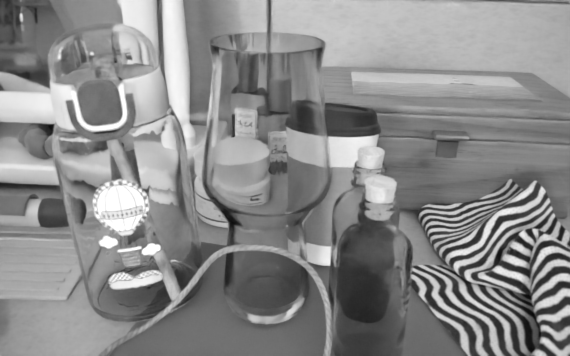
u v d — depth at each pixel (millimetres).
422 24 570
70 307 334
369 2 564
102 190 281
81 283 358
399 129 427
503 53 579
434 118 421
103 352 289
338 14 570
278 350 296
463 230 392
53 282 353
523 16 563
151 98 285
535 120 414
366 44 581
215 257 304
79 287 353
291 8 569
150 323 308
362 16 569
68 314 328
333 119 333
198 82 606
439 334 311
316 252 366
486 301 337
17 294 340
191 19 579
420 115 422
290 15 572
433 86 475
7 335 310
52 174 466
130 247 294
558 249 326
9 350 298
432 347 301
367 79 497
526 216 369
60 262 372
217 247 393
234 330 310
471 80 498
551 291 304
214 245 396
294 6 568
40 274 361
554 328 284
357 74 516
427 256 396
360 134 336
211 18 577
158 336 305
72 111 265
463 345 300
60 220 372
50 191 486
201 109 618
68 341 306
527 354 300
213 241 409
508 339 310
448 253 372
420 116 422
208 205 422
